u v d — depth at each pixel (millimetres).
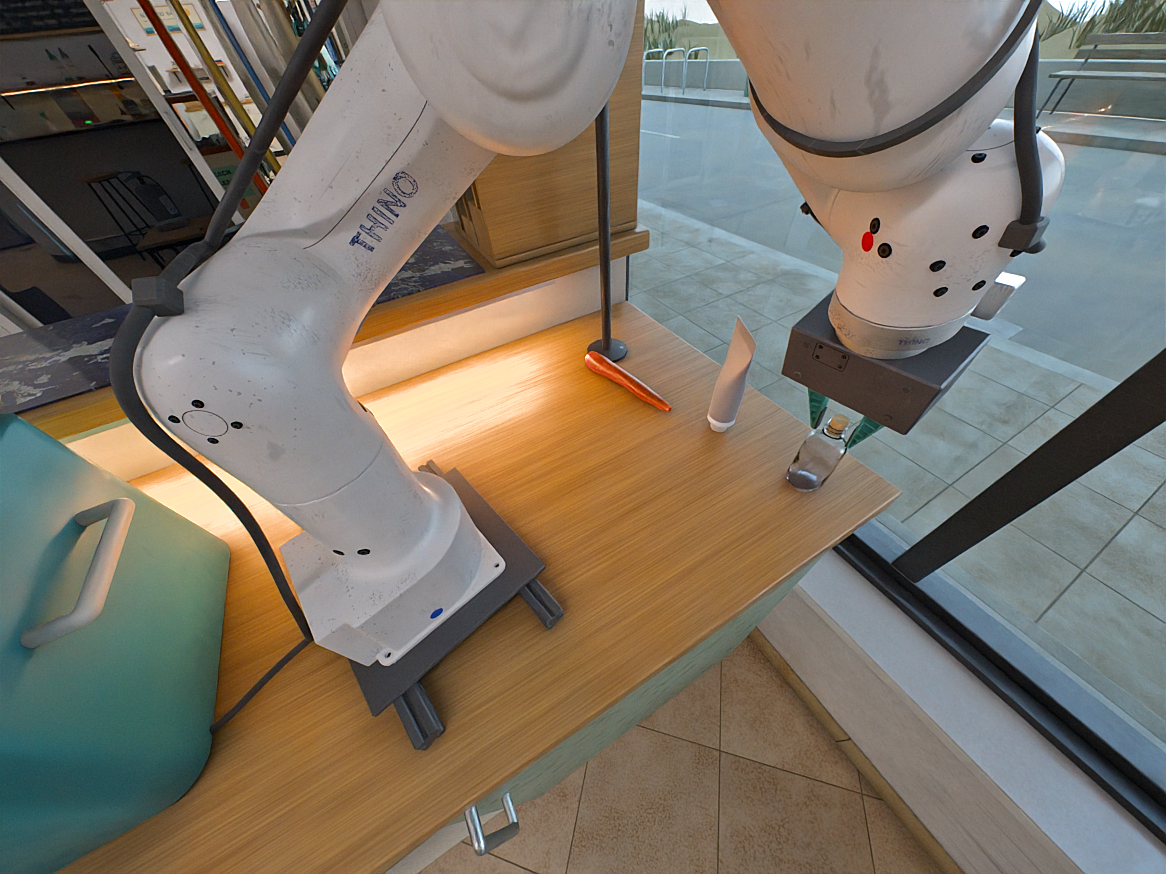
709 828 870
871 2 113
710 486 443
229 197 188
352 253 241
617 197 564
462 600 343
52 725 218
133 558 313
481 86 109
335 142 208
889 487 424
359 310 257
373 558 277
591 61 110
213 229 200
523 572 362
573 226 559
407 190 227
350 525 245
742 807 889
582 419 535
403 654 319
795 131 157
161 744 270
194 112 6892
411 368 626
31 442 276
